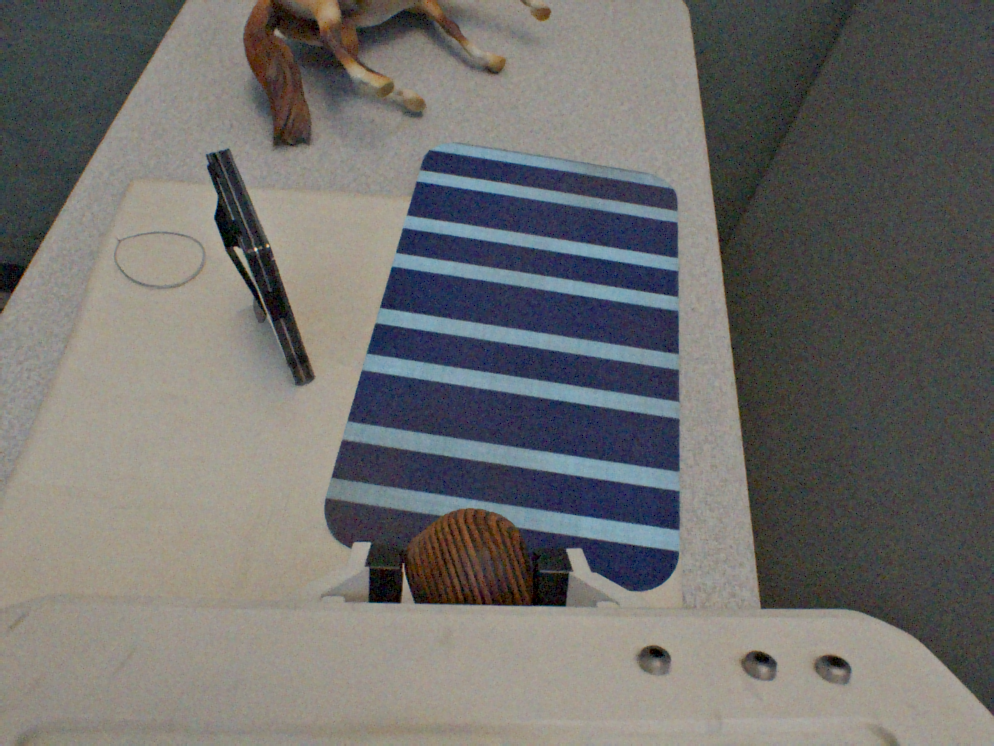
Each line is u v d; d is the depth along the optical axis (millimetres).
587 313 338
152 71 415
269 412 300
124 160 374
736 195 990
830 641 138
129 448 286
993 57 502
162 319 320
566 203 377
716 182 971
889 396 596
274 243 350
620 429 306
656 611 146
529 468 292
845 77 734
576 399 312
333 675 116
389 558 179
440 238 355
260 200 364
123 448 285
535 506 283
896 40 638
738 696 119
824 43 773
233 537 270
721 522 290
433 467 288
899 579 554
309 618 132
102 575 258
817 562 690
